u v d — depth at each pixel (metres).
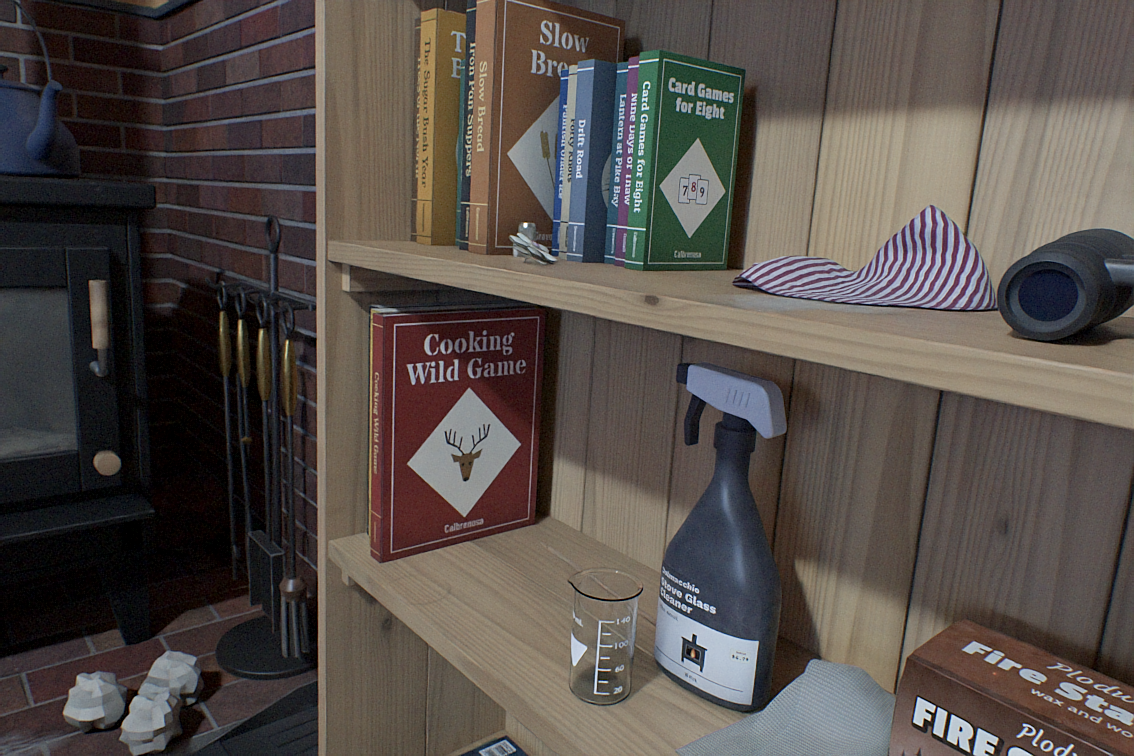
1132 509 0.547
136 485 1.376
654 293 0.507
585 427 0.975
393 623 1.010
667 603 0.684
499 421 0.943
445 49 0.827
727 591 0.638
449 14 0.822
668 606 0.683
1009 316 0.389
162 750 1.165
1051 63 0.561
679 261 0.705
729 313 0.459
